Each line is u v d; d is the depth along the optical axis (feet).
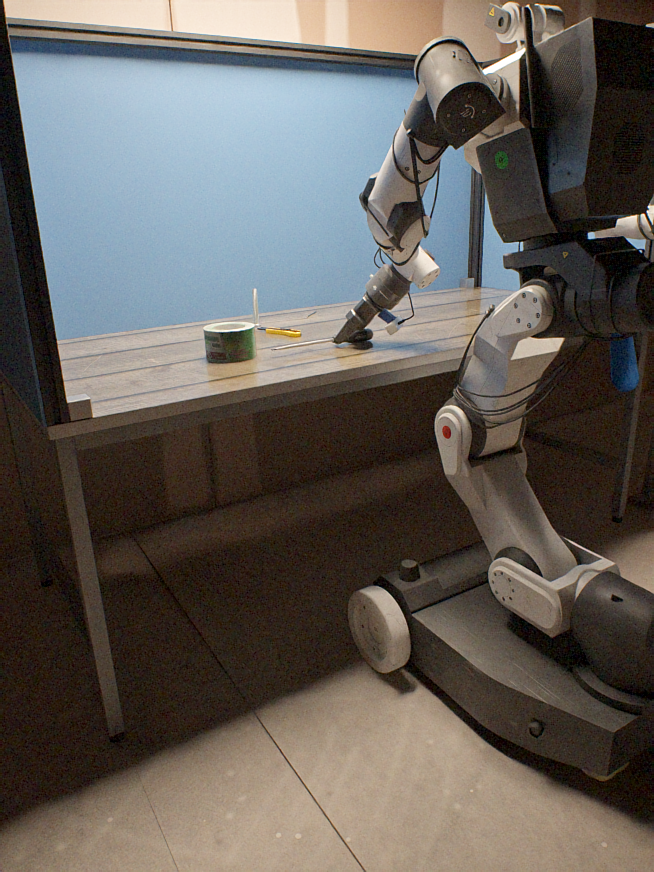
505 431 4.790
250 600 6.179
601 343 10.867
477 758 4.362
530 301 3.958
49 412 3.712
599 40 3.250
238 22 6.584
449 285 8.410
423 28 7.646
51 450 6.828
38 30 5.230
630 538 7.030
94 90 5.658
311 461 8.545
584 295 3.718
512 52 8.375
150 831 3.918
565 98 3.443
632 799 4.013
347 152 7.127
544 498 8.009
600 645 4.073
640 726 3.970
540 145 3.617
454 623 4.843
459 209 8.165
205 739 4.593
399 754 4.418
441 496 8.155
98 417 3.871
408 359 5.020
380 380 4.972
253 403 4.441
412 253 4.684
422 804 4.043
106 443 3.972
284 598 6.193
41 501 6.920
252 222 6.765
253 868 3.681
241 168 6.548
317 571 6.621
